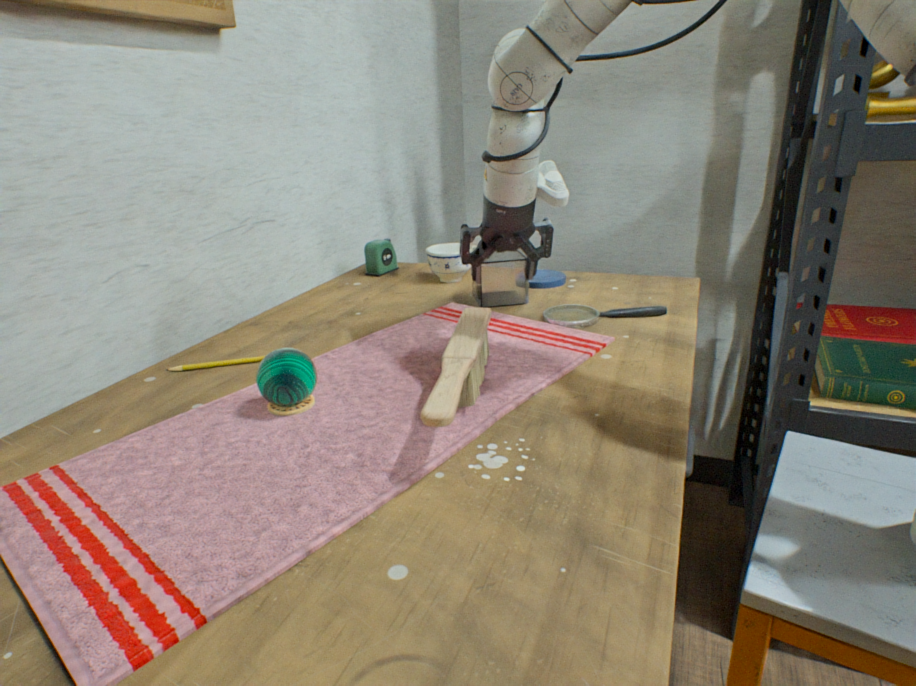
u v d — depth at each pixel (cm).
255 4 94.6
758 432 169.4
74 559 44.2
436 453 55.3
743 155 153.2
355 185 126.9
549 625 37.1
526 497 49.3
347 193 124.3
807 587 47.0
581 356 74.8
